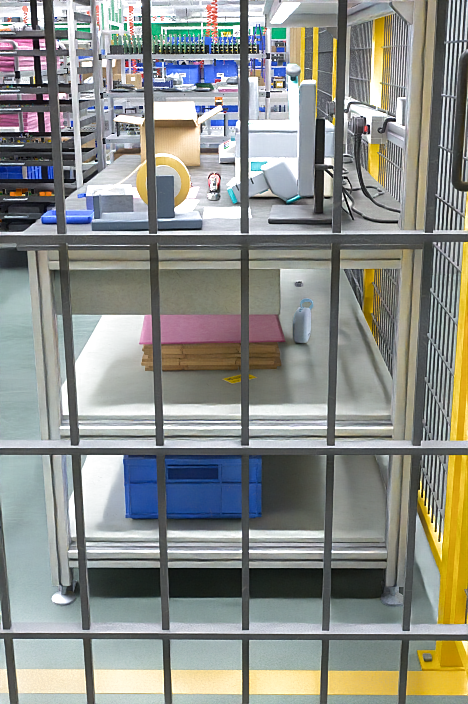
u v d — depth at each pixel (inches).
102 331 98.46
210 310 74.77
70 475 103.44
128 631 18.41
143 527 80.37
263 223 73.53
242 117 15.46
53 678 69.55
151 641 73.94
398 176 96.15
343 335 96.53
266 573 83.57
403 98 69.82
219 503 81.18
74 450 17.20
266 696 67.50
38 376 72.93
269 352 85.83
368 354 90.33
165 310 74.83
